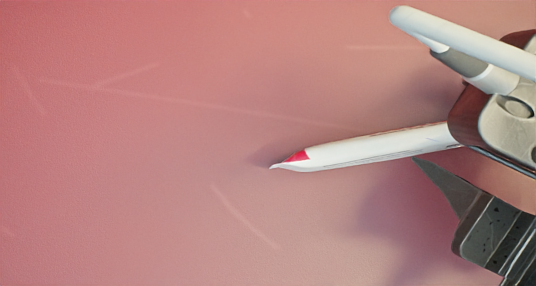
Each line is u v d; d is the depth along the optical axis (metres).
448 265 0.458
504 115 0.285
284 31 0.466
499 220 0.367
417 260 0.458
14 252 0.453
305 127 0.462
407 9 0.255
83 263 0.453
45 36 0.462
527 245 0.367
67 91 0.460
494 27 0.469
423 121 0.464
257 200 0.458
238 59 0.464
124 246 0.455
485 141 0.285
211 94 0.462
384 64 0.466
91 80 0.461
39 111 0.459
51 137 0.458
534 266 0.368
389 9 0.468
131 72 0.462
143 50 0.463
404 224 0.459
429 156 0.462
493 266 0.368
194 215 0.457
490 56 0.237
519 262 0.368
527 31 0.294
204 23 0.465
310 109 0.463
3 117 0.458
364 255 0.457
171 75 0.462
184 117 0.461
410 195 0.461
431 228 0.459
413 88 0.465
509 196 0.462
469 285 0.458
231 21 0.465
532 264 0.367
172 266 0.454
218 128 0.461
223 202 0.458
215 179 0.459
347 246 0.458
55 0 0.464
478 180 0.462
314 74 0.464
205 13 0.465
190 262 0.455
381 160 0.438
